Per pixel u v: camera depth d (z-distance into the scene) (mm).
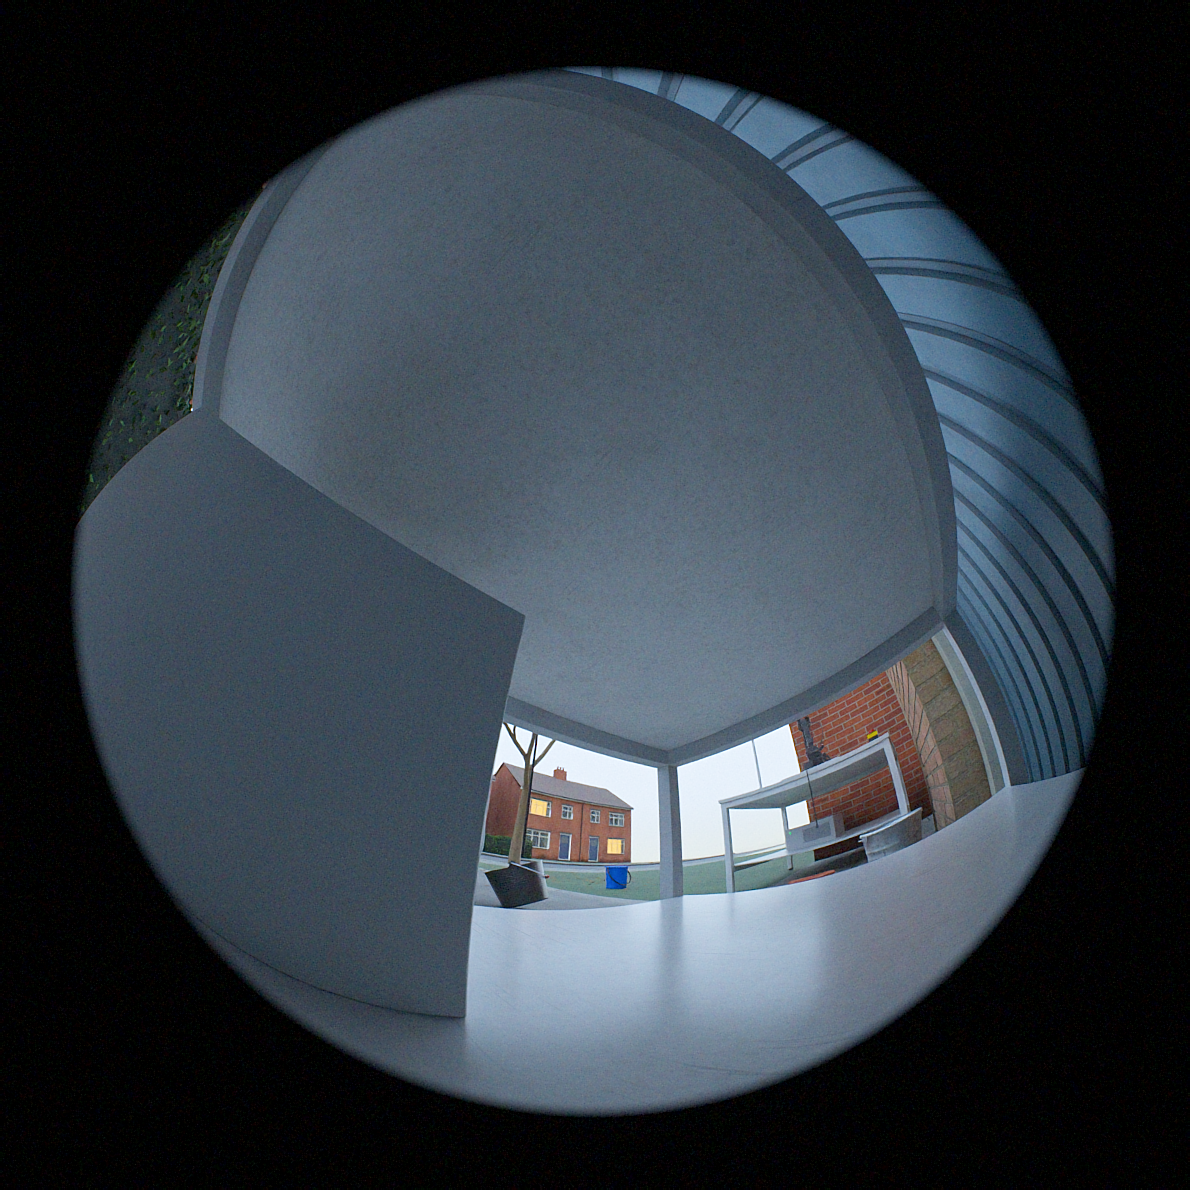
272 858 54
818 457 288
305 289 139
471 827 136
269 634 113
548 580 435
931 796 788
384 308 190
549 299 206
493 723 185
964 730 462
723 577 418
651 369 250
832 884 281
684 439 296
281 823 70
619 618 481
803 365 223
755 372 239
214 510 102
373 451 303
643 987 106
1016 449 108
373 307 186
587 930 282
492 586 447
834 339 193
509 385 264
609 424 291
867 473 288
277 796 76
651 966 147
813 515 340
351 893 72
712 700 655
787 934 152
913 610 446
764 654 537
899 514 316
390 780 124
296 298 142
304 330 178
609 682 608
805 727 1887
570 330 227
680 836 707
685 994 86
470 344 232
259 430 250
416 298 190
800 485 315
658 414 281
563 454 315
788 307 184
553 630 506
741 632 495
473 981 92
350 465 312
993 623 331
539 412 284
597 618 483
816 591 426
